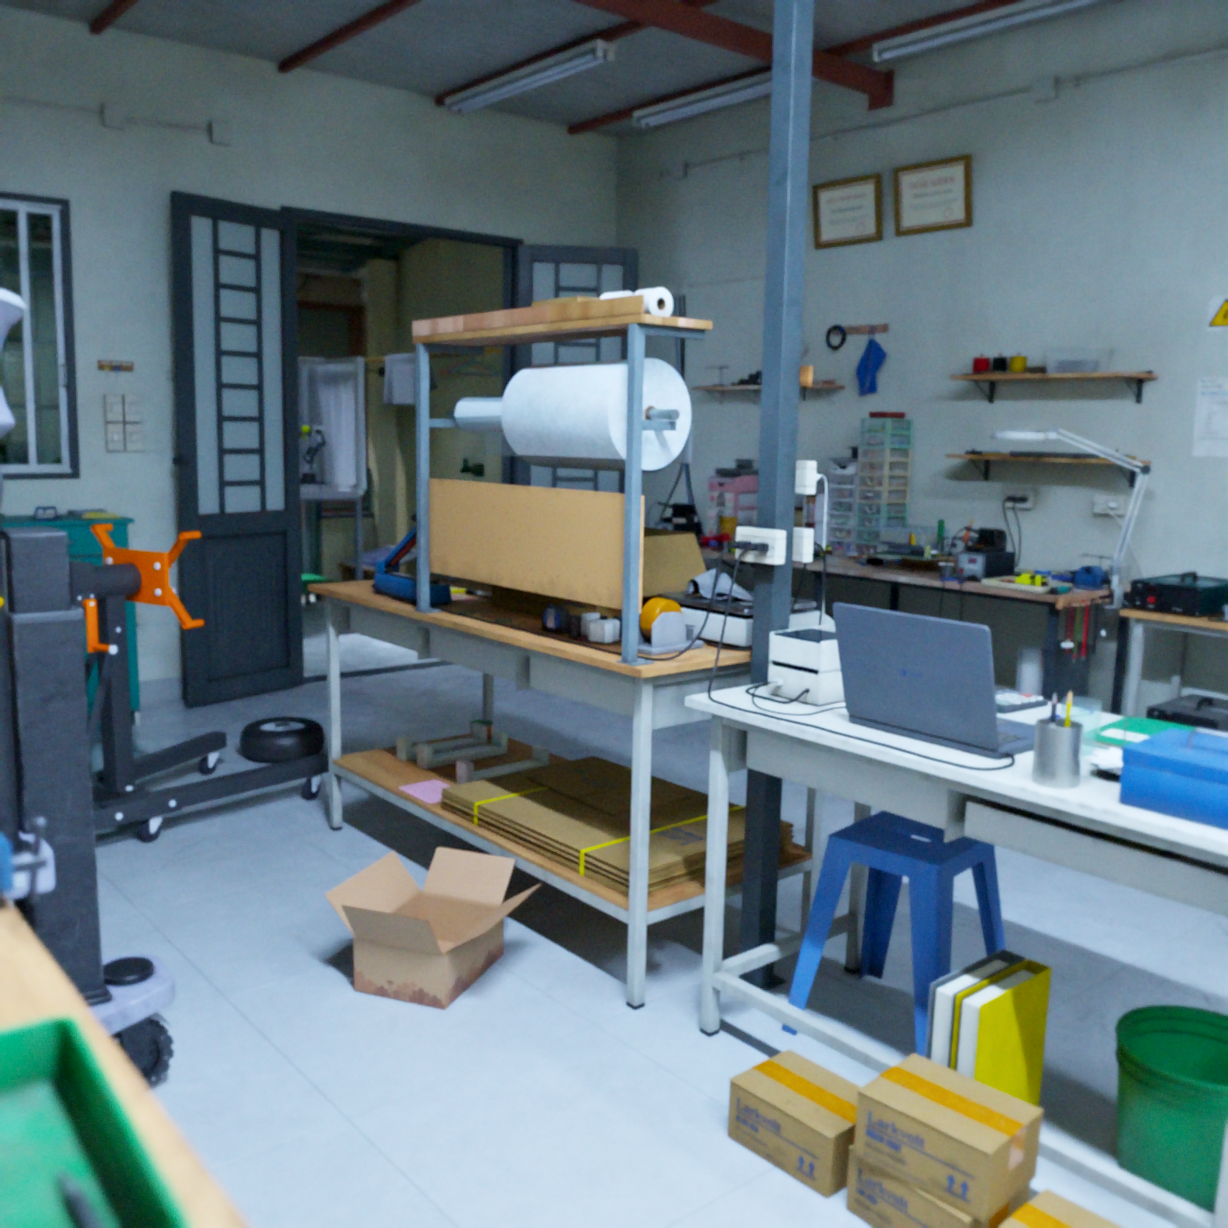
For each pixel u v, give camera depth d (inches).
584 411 99.07
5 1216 24.91
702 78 219.11
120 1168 26.17
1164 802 66.64
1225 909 66.66
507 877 114.86
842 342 218.32
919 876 92.19
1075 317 184.51
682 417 102.00
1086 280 182.53
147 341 205.47
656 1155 82.36
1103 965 113.55
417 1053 95.43
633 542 96.49
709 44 199.61
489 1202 76.84
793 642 93.95
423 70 217.09
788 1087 82.86
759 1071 84.93
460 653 125.25
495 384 311.13
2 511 193.98
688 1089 90.92
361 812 155.65
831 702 93.40
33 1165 26.73
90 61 193.17
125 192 199.69
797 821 155.47
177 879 131.01
